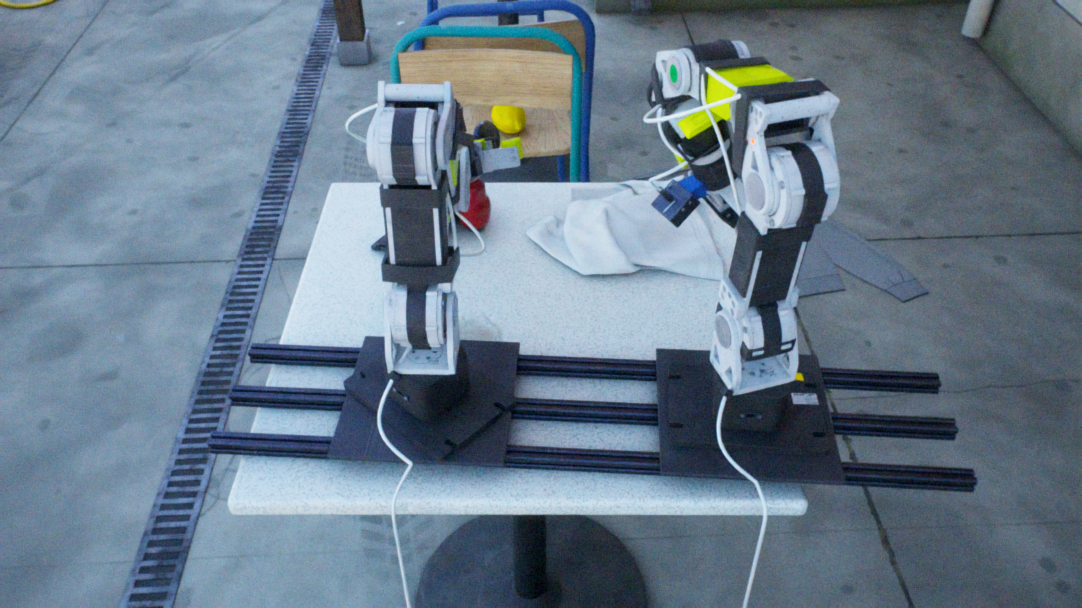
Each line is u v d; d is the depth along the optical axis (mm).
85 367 2277
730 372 1058
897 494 1972
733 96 881
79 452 2073
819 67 3470
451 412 1110
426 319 1030
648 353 1237
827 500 1960
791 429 1087
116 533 1908
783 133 899
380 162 938
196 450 2072
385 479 1079
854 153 3009
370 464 1096
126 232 2701
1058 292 2473
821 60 3514
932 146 3038
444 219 1020
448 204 1035
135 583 1818
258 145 3067
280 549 1875
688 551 1866
